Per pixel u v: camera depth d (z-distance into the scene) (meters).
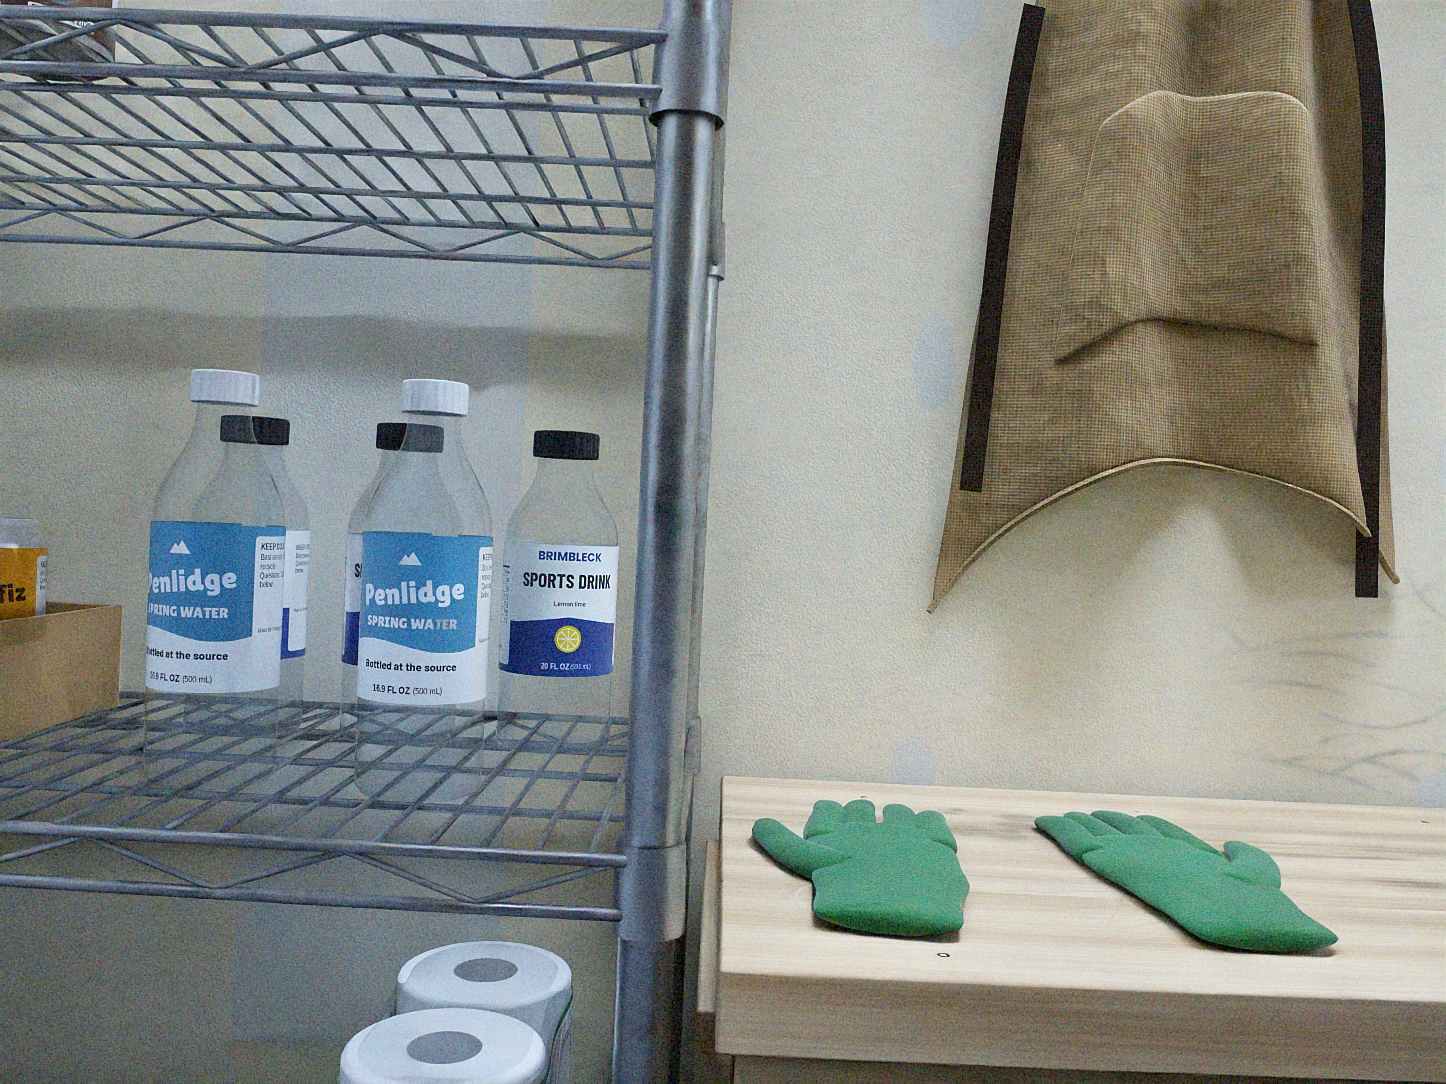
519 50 0.881
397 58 0.881
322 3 0.881
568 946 0.896
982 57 0.881
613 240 0.884
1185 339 0.875
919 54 0.881
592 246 0.885
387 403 0.887
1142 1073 0.503
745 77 0.882
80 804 0.894
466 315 0.885
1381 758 0.891
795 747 0.892
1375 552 0.848
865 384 0.886
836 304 0.885
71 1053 0.898
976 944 0.537
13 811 0.894
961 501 0.879
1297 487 0.847
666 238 0.508
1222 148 0.856
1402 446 0.886
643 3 0.881
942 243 0.884
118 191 0.811
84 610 0.757
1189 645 0.890
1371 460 0.848
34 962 0.897
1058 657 0.890
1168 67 0.838
